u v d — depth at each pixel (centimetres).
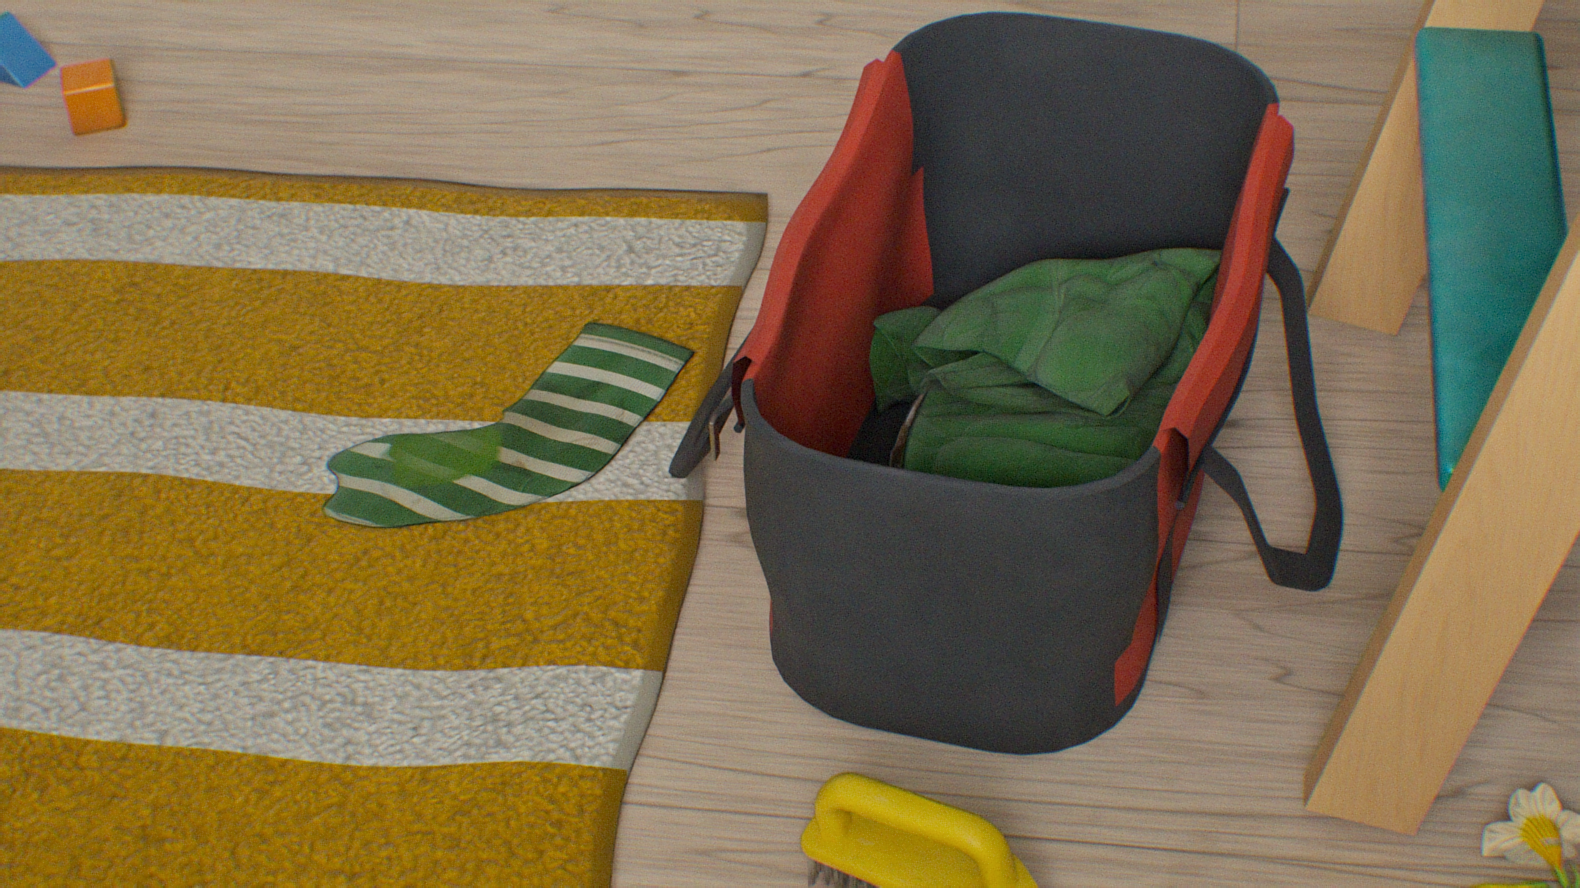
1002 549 130.8
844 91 194.6
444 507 158.9
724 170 187.3
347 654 150.2
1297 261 176.2
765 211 181.4
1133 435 146.7
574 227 180.9
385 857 138.2
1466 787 139.6
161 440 165.7
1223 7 201.6
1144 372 149.6
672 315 172.7
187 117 195.7
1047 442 146.8
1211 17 200.6
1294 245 177.6
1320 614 150.2
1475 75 149.1
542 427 163.7
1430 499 157.3
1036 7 202.7
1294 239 178.1
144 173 188.3
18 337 174.6
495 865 137.0
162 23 206.5
